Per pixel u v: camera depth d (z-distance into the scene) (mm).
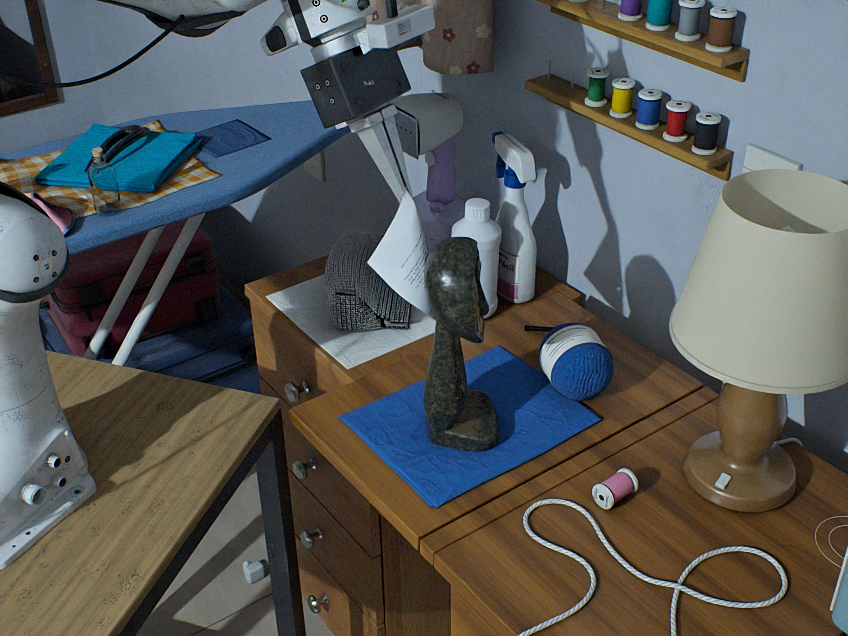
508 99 1655
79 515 1238
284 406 1733
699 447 1245
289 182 2405
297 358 1618
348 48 1128
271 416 1399
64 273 1087
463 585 1113
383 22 1072
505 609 1082
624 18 1340
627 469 1210
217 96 2574
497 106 1683
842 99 1172
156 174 1661
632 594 1096
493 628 1121
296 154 1766
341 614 1847
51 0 3098
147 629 2026
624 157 1486
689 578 1112
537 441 1293
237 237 2776
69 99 3261
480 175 1785
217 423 1374
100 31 3114
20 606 1126
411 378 1408
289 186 2412
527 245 1574
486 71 1565
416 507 1207
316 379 1585
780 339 1027
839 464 1352
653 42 1303
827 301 1013
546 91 1497
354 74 1133
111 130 1807
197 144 1774
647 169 1457
